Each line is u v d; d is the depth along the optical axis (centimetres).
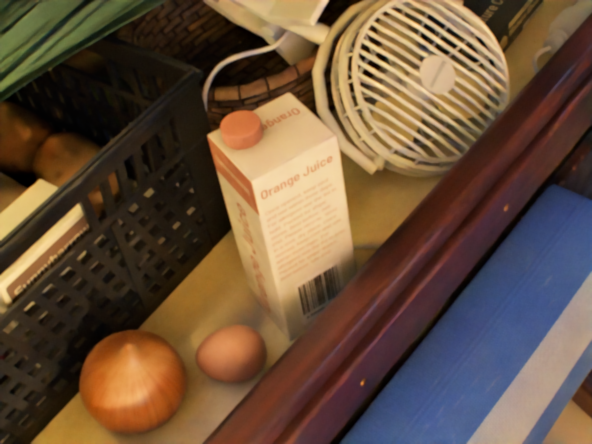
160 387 63.9
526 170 74.9
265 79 78.8
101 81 76.7
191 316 73.9
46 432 68.4
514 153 73.3
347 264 69.2
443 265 69.0
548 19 93.0
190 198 73.3
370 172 77.2
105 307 69.3
